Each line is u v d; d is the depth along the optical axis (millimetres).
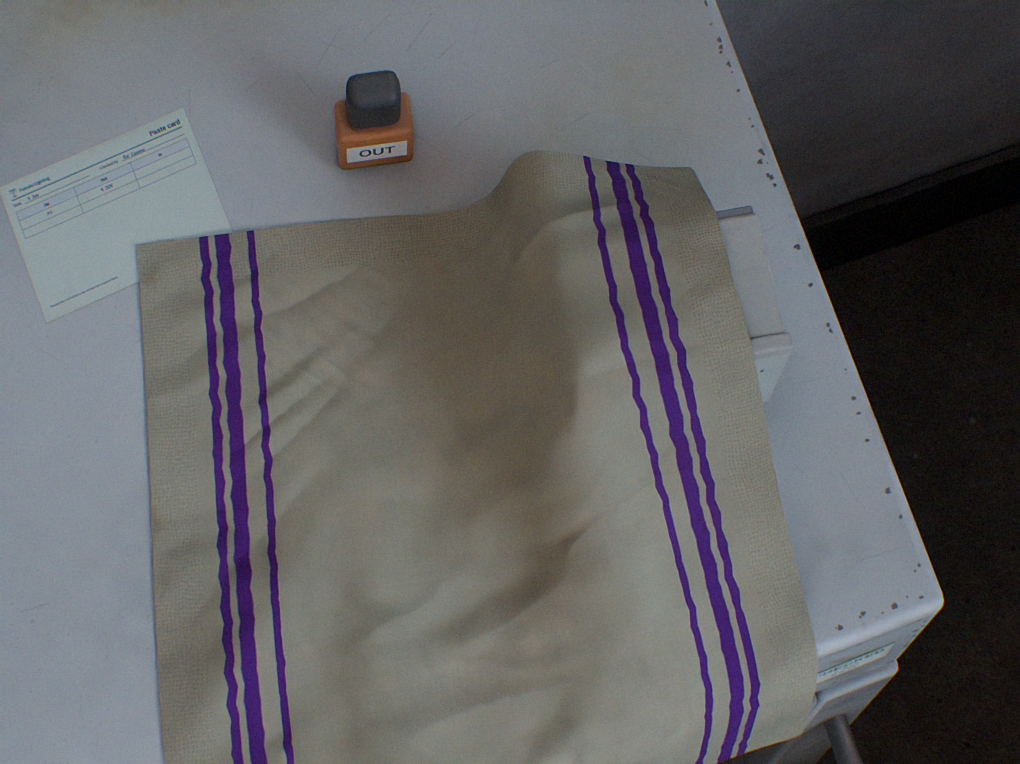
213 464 956
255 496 952
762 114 1605
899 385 1908
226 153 1014
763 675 940
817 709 1062
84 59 1028
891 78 1638
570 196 942
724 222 936
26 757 905
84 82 1023
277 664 925
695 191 959
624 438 910
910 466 1881
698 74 1047
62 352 972
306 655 927
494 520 945
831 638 947
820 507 968
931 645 1822
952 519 1865
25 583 932
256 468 957
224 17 1041
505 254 966
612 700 922
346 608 934
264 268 993
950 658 1819
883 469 977
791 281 1009
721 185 1025
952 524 1864
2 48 1027
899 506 971
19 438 956
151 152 1011
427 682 924
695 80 1045
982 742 1794
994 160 1867
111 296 984
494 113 1031
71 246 991
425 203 1011
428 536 950
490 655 932
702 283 919
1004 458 1889
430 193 1014
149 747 909
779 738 990
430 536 950
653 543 923
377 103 962
